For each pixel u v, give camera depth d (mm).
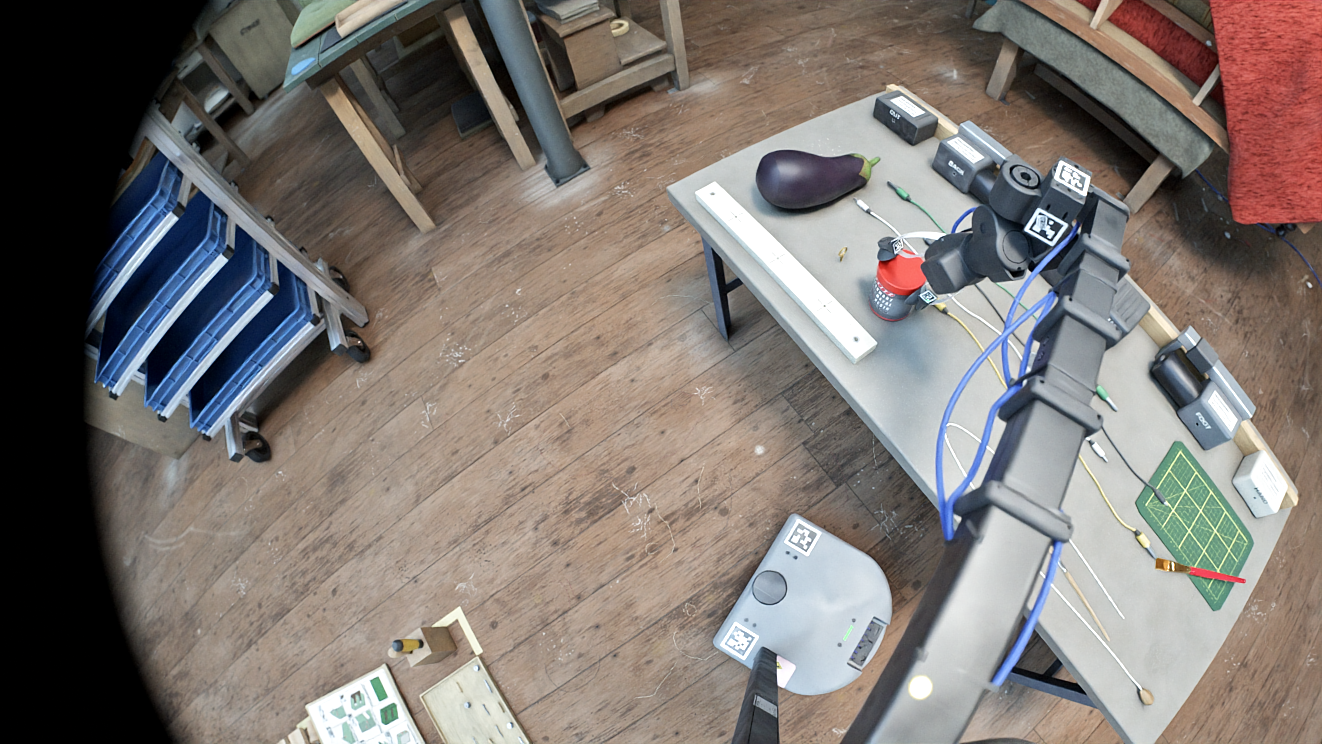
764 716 445
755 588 971
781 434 1280
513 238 1513
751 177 880
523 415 1277
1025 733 998
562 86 1828
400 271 1465
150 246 518
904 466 706
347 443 1218
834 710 1028
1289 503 632
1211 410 650
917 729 206
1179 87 1159
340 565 1076
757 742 355
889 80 1900
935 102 1851
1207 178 1841
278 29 1868
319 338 1357
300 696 906
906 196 858
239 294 806
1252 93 907
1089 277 318
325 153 1781
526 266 1467
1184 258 1602
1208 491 669
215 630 923
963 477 677
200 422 866
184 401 876
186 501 1076
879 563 1164
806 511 1209
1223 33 846
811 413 1304
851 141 930
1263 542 635
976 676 214
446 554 1122
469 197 1595
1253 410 629
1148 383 745
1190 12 1040
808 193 779
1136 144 1687
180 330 833
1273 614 1079
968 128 831
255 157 1852
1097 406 725
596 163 1651
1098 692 558
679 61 1689
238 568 1021
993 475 277
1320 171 852
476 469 1213
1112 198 351
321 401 1266
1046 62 1521
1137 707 545
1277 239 1732
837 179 795
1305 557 1146
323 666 955
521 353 1348
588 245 1500
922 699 212
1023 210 380
